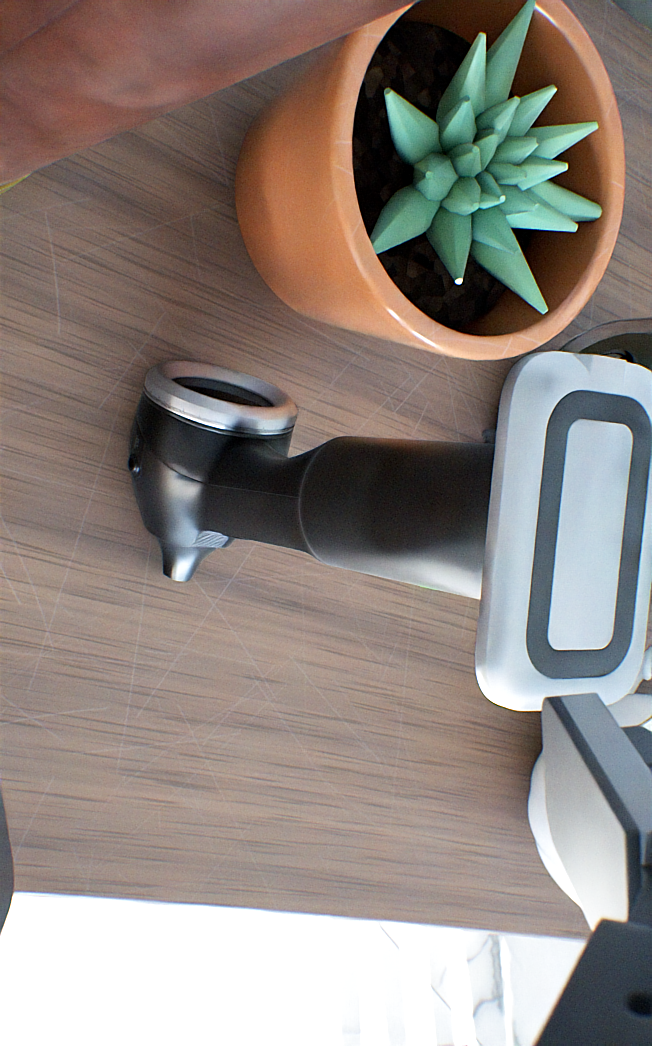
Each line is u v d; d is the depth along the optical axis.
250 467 0.326
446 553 0.247
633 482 0.235
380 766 0.447
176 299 0.383
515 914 0.492
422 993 1.422
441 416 0.447
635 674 0.242
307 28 0.174
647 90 0.489
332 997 1.349
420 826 0.460
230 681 0.407
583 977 0.093
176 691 0.396
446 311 0.374
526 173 0.340
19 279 0.355
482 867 0.480
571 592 0.228
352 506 0.275
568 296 0.364
